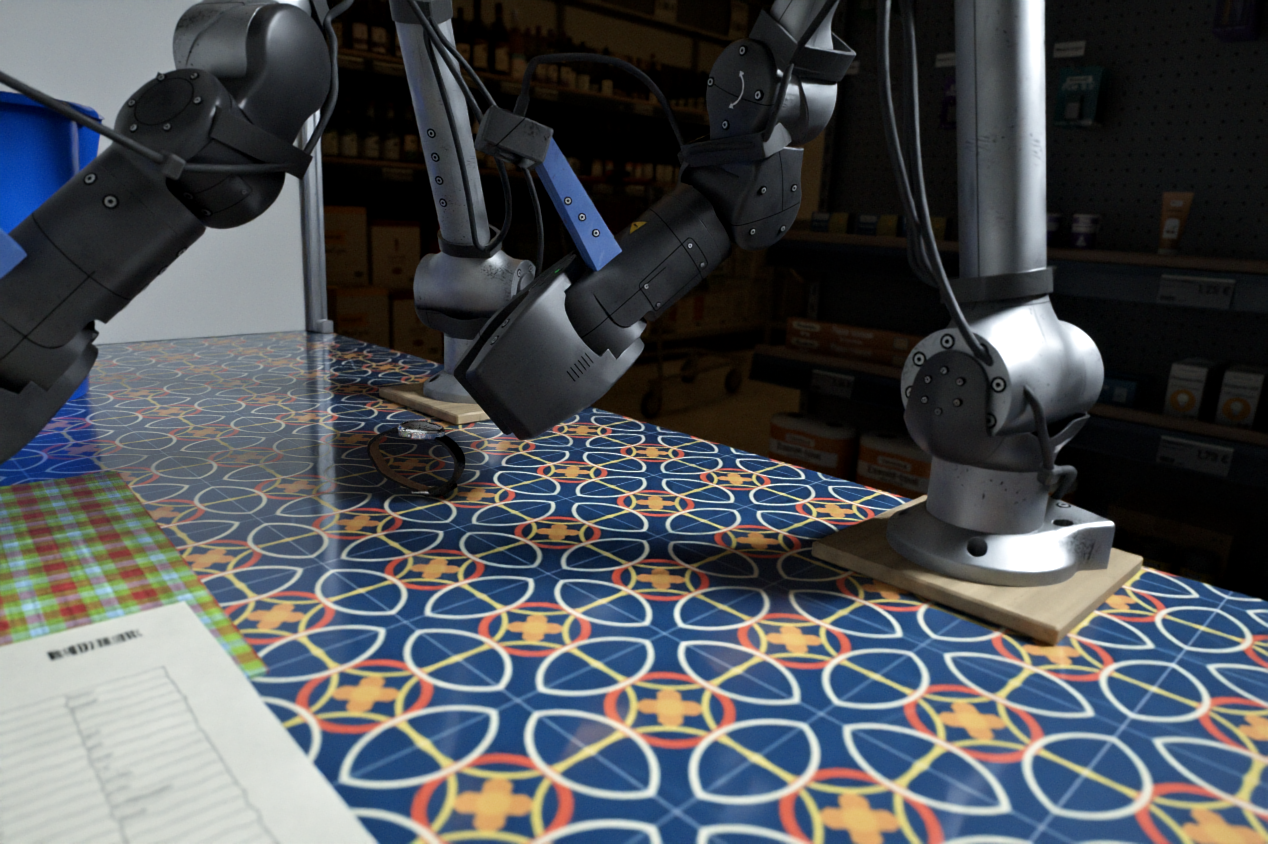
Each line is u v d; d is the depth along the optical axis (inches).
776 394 175.46
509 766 12.33
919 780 12.44
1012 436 17.55
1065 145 79.77
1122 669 15.85
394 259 156.99
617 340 23.31
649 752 12.79
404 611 16.78
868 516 23.32
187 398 32.76
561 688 14.37
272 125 20.21
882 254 82.16
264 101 19.77
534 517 22.10
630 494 24.20
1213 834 11.61
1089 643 16.78
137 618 15.82
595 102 181.82
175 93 18.61
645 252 23.29
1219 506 75.15
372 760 12.32
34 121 28.32
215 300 46.17
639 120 223.88
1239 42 69.69
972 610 17.62
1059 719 14.14
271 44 19.55
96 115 30.78
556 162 21.86
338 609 16.74
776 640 16.32
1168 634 17.31
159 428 28.56
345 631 15.91
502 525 21.45
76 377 18.94
